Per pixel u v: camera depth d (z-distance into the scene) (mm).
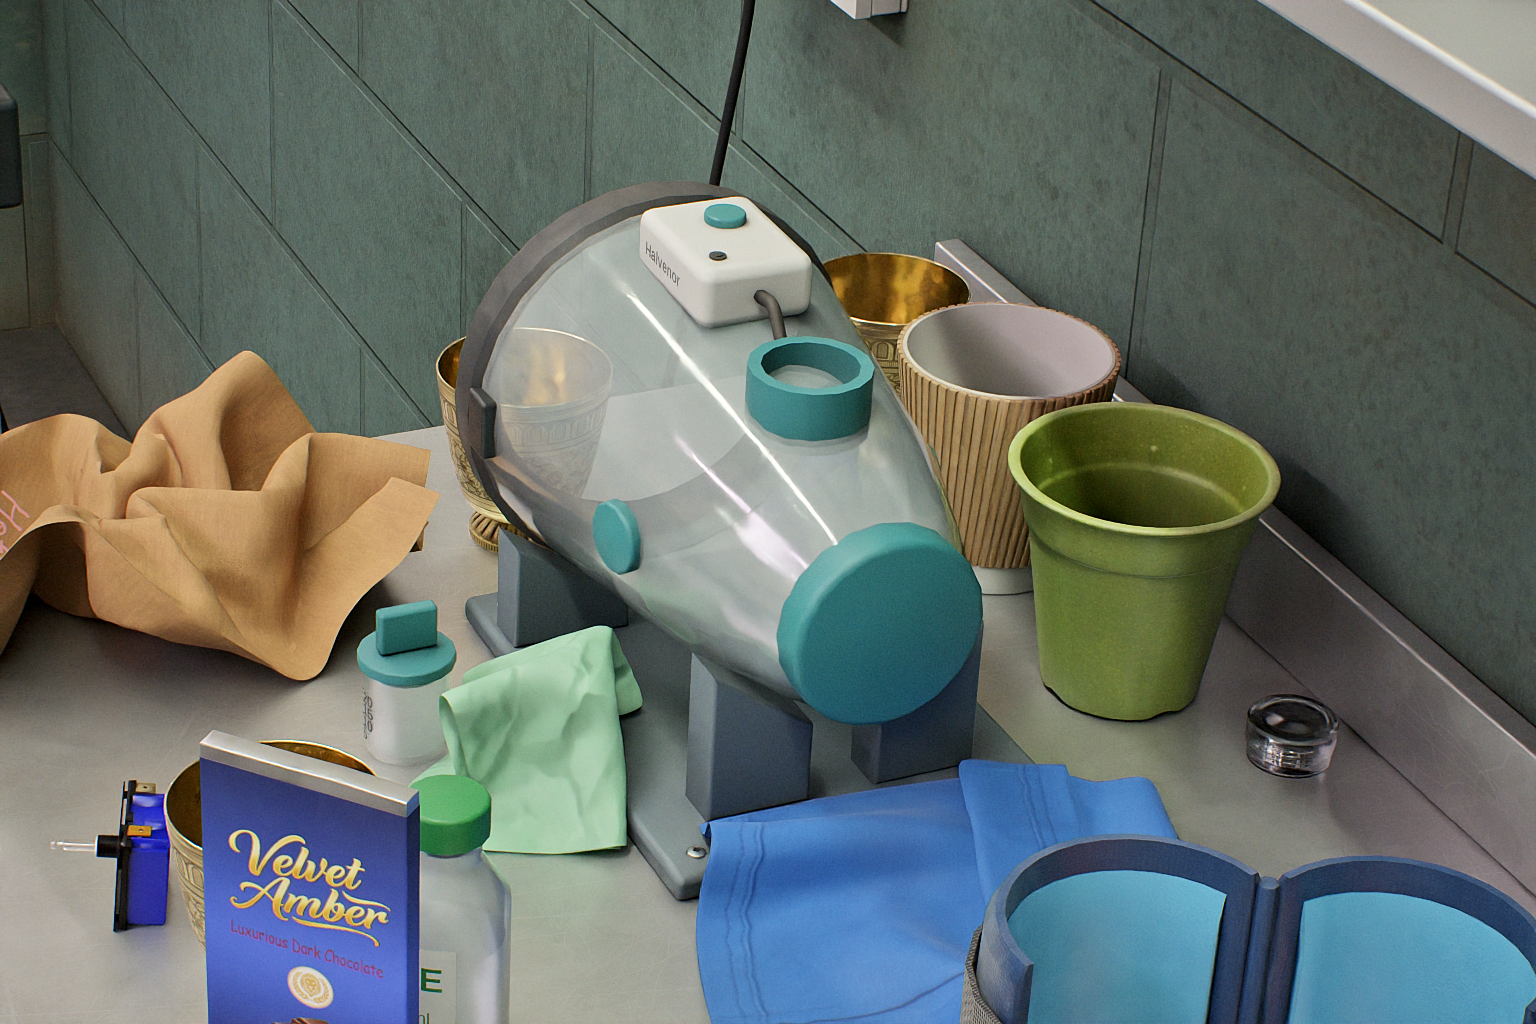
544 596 1536
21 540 1474
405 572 1619
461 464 1617
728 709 1407
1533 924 1074
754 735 1420
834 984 1354
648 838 1421
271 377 1609
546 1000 1341
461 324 2592
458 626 1580
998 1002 1054
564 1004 1339
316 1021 1214
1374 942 1111
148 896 1362
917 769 1468
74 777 1457
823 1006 1343
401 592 1603
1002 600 1626
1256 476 1528
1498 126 982
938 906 1405
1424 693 1485
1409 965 1112
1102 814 1459
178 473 1600
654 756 1473
